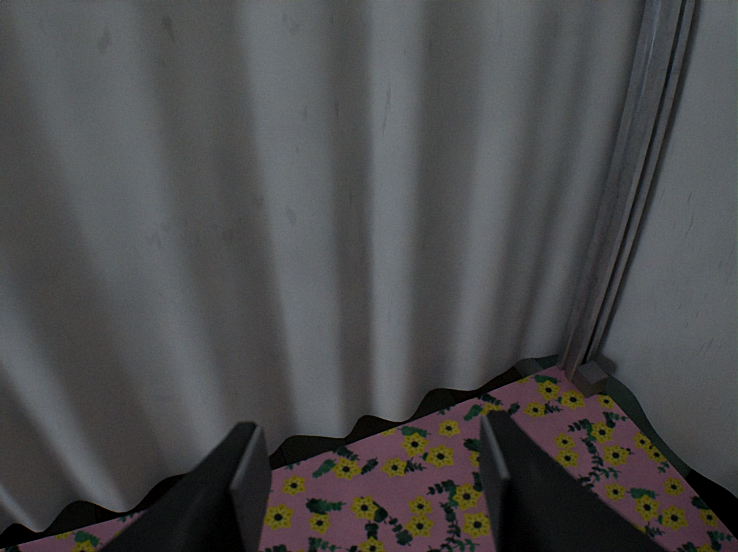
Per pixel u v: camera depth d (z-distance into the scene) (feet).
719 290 1.529
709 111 1.444
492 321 1.914
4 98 0.953
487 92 1.410
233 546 0.256
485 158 1.527
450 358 2.014
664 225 1.717
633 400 3.968
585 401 2.053
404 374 1.842
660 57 1.365
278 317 1.595
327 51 1.159
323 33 1.131
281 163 1.295
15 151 1.016
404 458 1.871
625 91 1.572
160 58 1.026
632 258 1.871
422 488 1.778
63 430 1.412
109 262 1.254
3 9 0.868
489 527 1.662
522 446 0.279
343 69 1.215
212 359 1.504
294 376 1.751
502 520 0.266
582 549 0.197
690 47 1.421
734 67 1.323
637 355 2.004
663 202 1.690
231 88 1.160
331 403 1.822
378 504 1.732
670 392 1.820
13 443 1.426
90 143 1.077
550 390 2.100
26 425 1.434
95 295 1.297
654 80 1.408
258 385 1.668
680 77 1.485
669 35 1.326
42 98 0.993
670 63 1.405
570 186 1.751
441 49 1.273
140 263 1.282
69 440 1.439
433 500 1.743
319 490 1.771
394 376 1.848
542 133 1.558
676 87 1.508
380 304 1.679
